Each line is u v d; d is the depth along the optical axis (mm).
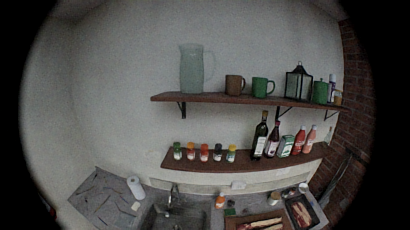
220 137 685
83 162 817
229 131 669
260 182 779
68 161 608
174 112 666
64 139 609
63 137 599
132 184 711
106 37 557
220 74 585
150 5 486
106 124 751
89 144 866
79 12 401
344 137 432
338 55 399
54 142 477
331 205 304
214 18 497
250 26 489
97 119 751
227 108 632
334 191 356
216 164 564
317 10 326
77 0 253
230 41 529
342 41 327
